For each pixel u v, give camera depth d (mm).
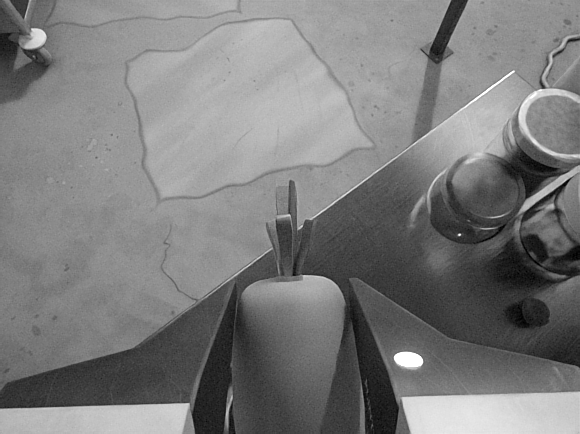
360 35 1587
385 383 83
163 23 1598
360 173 1380
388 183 440
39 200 1334
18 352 1171
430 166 448
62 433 67
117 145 1408
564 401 71
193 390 77
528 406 70
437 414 69
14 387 79
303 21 1609
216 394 96
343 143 1419
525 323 390
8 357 1166
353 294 124
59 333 1190
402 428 72
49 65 1522
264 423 114
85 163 1383
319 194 1352
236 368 123
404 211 429
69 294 1230
